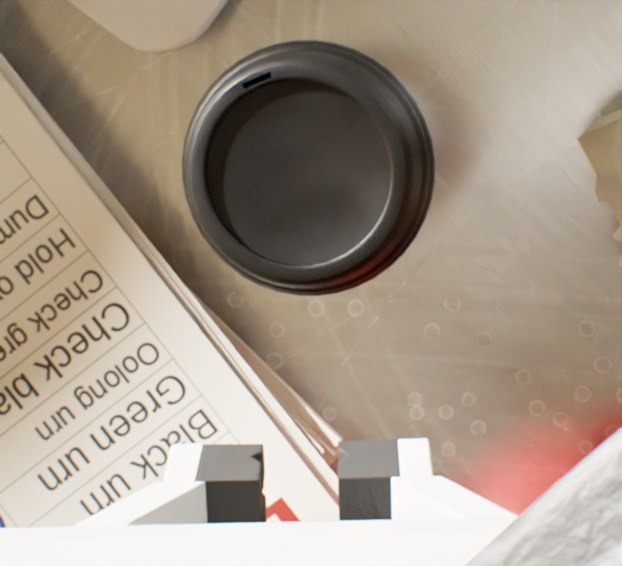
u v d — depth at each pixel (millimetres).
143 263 543
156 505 255
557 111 539
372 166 445
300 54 446
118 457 554
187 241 565
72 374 553
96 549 225
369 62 451
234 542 225
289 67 441
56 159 543
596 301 546
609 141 498
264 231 453
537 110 540
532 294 549
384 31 545
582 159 540
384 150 444
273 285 461
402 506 263
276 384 554
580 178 541
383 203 447
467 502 253
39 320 552
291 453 544
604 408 550
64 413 555
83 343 550
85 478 557
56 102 566
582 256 544
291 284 453
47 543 227
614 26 533
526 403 554
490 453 559
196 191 451
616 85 535
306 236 451
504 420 556
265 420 544
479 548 222
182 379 547
